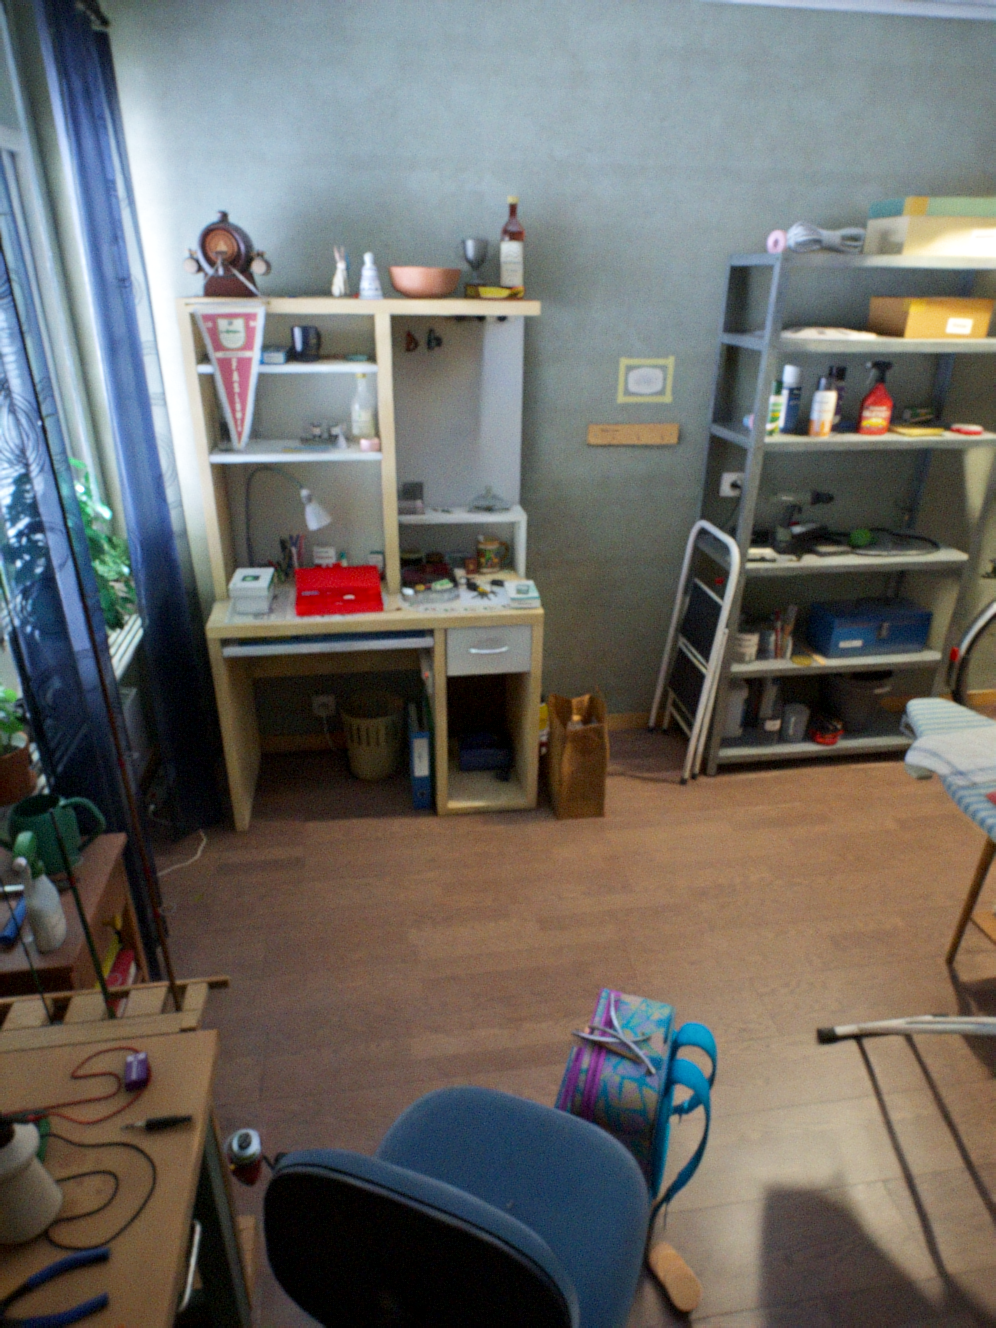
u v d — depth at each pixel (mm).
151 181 2473
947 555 3021
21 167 2307
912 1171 1812
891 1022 2142
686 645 3414
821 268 2874
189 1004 1282
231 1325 1420
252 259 2377
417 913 2518
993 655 3696
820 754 3262
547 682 3407
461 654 2712
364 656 3163
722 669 3022
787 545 2982
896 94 2679
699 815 2995
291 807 3003
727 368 2972
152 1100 1113
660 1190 1767
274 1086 1978
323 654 3134
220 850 2776
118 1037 1209
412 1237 893
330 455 2590
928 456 3205
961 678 3268
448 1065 2037
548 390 2909
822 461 3179
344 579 2823
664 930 2467
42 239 2414
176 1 2305
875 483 3252
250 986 2252
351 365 2494
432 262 2681
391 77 2454
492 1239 858
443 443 2880
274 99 2434
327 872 2682
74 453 2642
